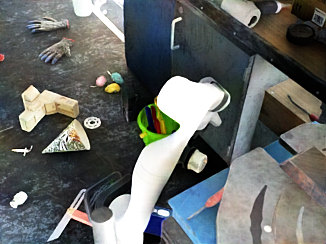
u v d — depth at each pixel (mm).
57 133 1835
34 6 2514
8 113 1906
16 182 1652
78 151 1769
